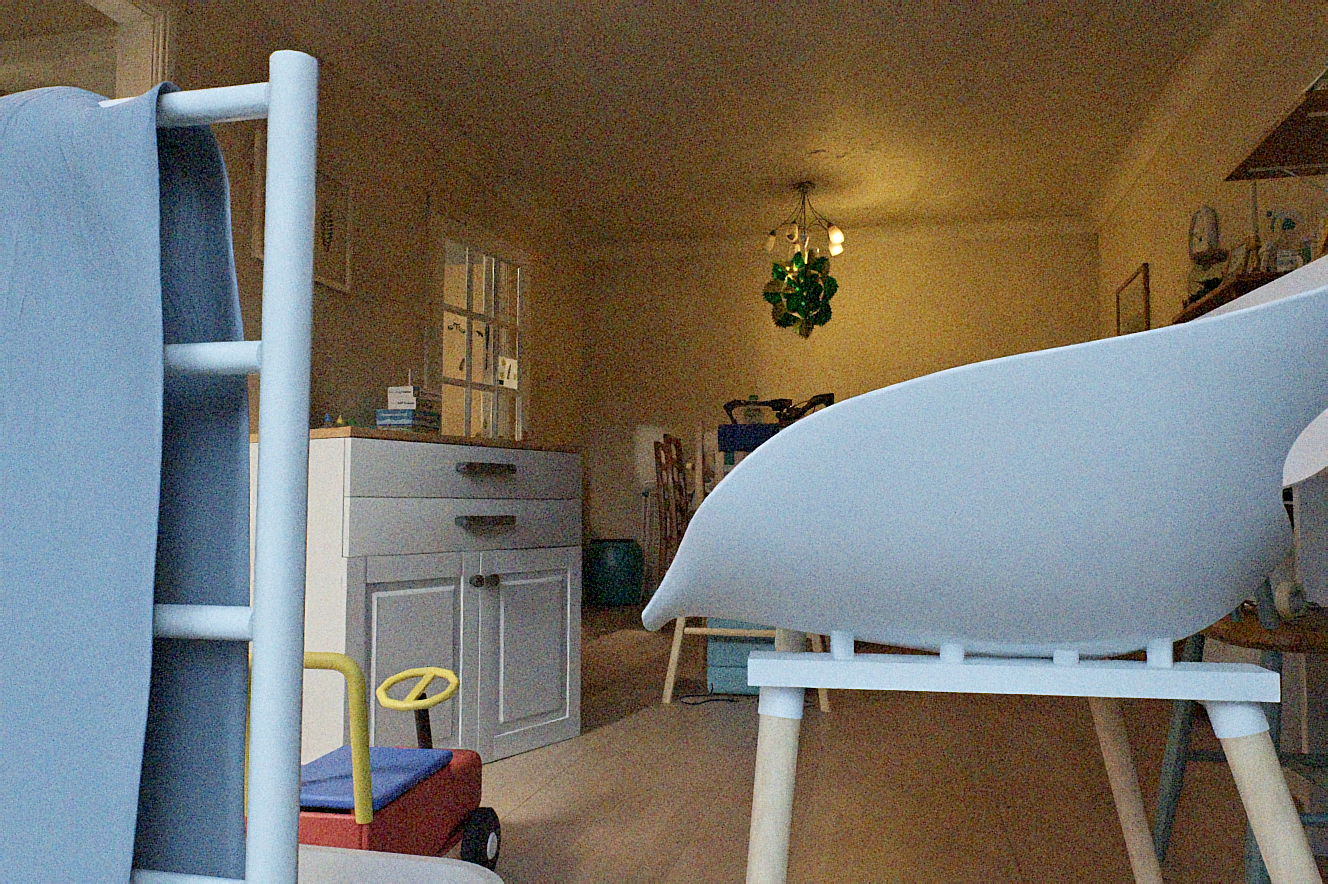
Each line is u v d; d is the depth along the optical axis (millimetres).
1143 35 3631
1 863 485
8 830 487
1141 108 4296
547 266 5986
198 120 528
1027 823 1903
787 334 6317
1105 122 4454
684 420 6444
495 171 5097
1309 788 1741
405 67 3920
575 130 4573
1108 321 5643
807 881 1605
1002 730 2691
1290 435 634
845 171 5120
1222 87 3651
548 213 5844
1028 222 5966
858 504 674
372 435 2082
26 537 503
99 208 510
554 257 6112
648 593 6413
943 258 6114
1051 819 1927
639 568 6049
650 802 2028
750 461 670
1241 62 3450
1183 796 2084
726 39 3673
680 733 2642
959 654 768
